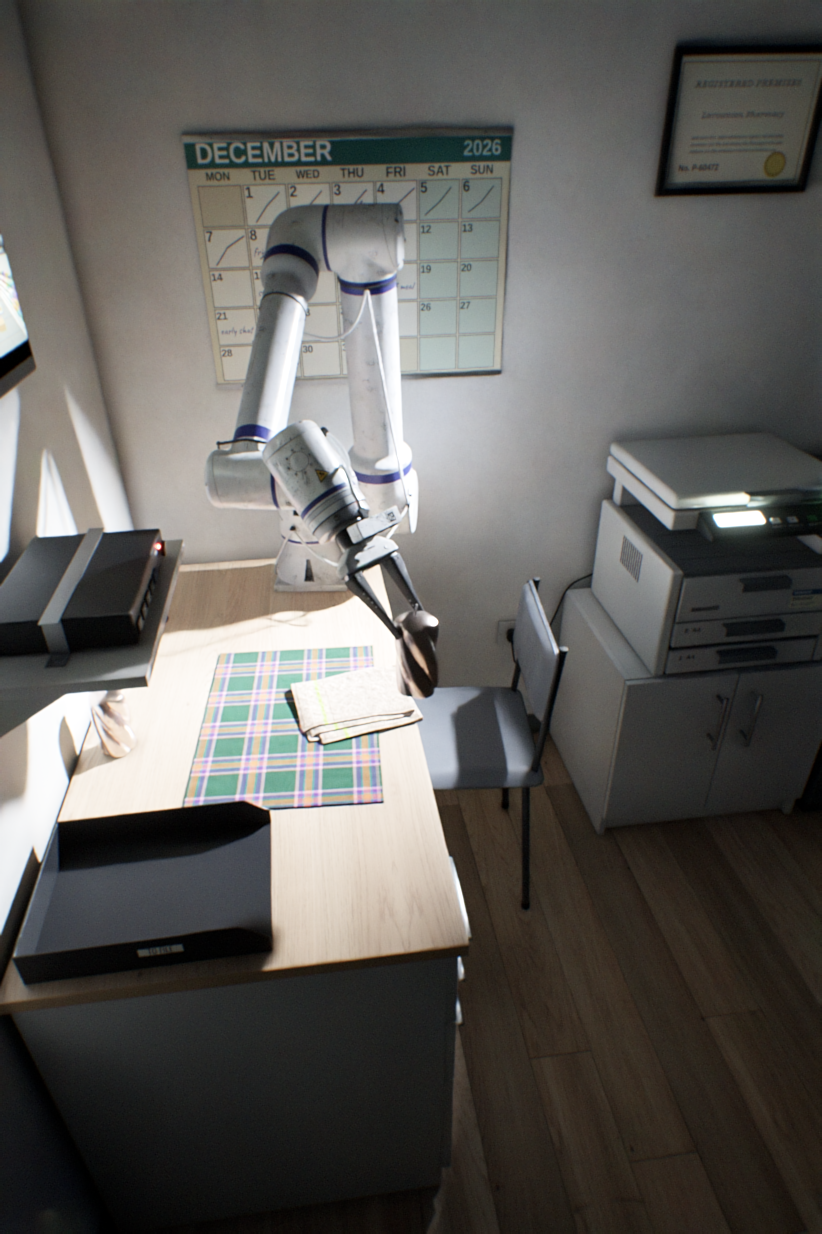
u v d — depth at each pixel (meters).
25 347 1.147
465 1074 1.645
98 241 1.697
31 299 1.410
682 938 1.918
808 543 1.859
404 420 1.996
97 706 1.367
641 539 1.923
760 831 2.215
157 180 1.651
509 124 1.678
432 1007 1.154
